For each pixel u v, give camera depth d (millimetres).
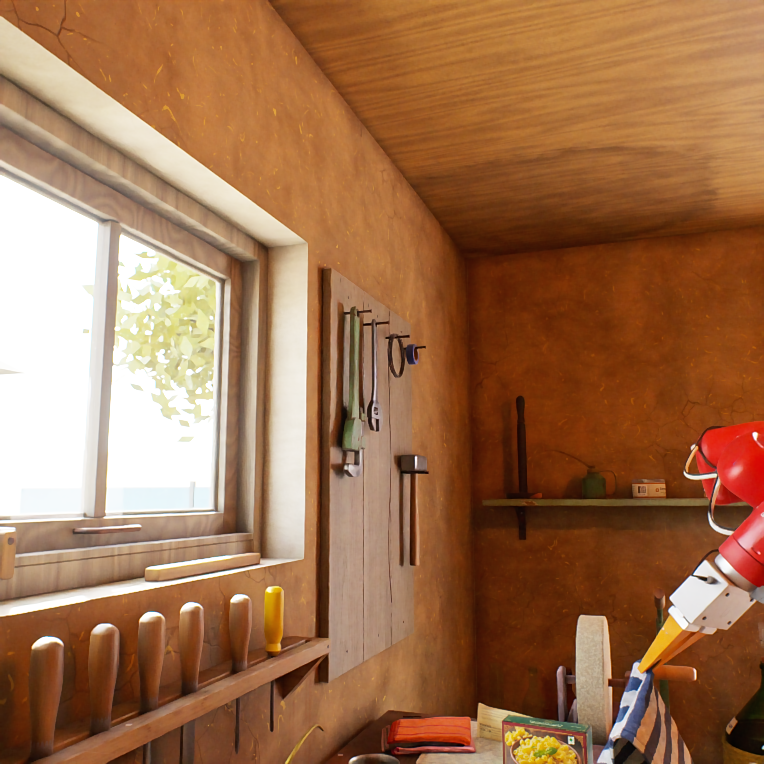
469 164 1993
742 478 989
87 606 822
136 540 1085
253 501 1349
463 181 2101
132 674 886
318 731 1357
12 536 816
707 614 956
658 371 2503
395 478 1788
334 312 1485
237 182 1192
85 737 751
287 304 1426
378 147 1875
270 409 1405
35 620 751
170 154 1057
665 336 2511
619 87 1617
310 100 1486
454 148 1901
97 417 1031
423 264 2210
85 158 989
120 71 929
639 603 2418
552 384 2617
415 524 1802
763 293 2427
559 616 2497
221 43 1167
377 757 1238
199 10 1111
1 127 892
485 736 1425
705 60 1517
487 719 1425
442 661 2170
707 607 946
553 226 2457
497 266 2752
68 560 911
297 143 1417
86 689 813
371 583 1595
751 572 930
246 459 1366
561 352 2623
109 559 979
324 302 1479
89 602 825
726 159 1967
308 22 1392
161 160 1076
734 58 1510
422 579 2027
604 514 2495
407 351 1875
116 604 866
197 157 1085
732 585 937
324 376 1455
